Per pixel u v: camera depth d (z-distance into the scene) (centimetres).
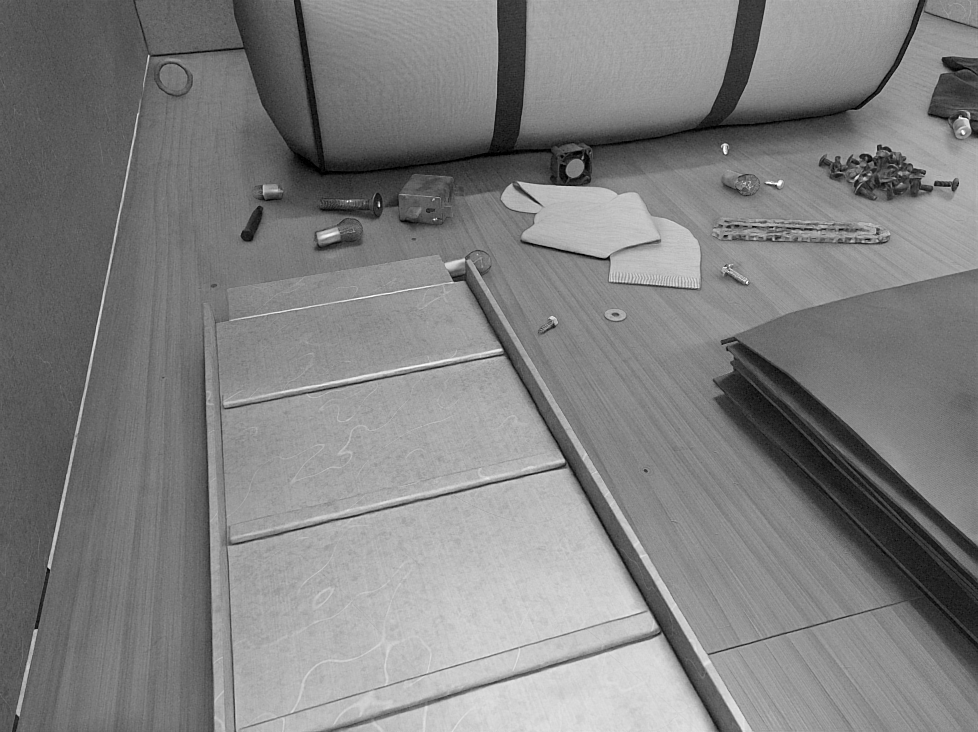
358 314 60.7
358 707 34.5
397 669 36.4
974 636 38.6
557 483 45.7
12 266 48.0
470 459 47.5
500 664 36.0
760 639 40.3
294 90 78.6
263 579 40.7
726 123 95.7
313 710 34.4
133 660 40.1
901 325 51.6
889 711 37.2
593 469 43.9
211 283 69.9
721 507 47.5
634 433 52.9
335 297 62.7
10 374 44.4
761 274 69.3
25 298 49.1
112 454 52.3
